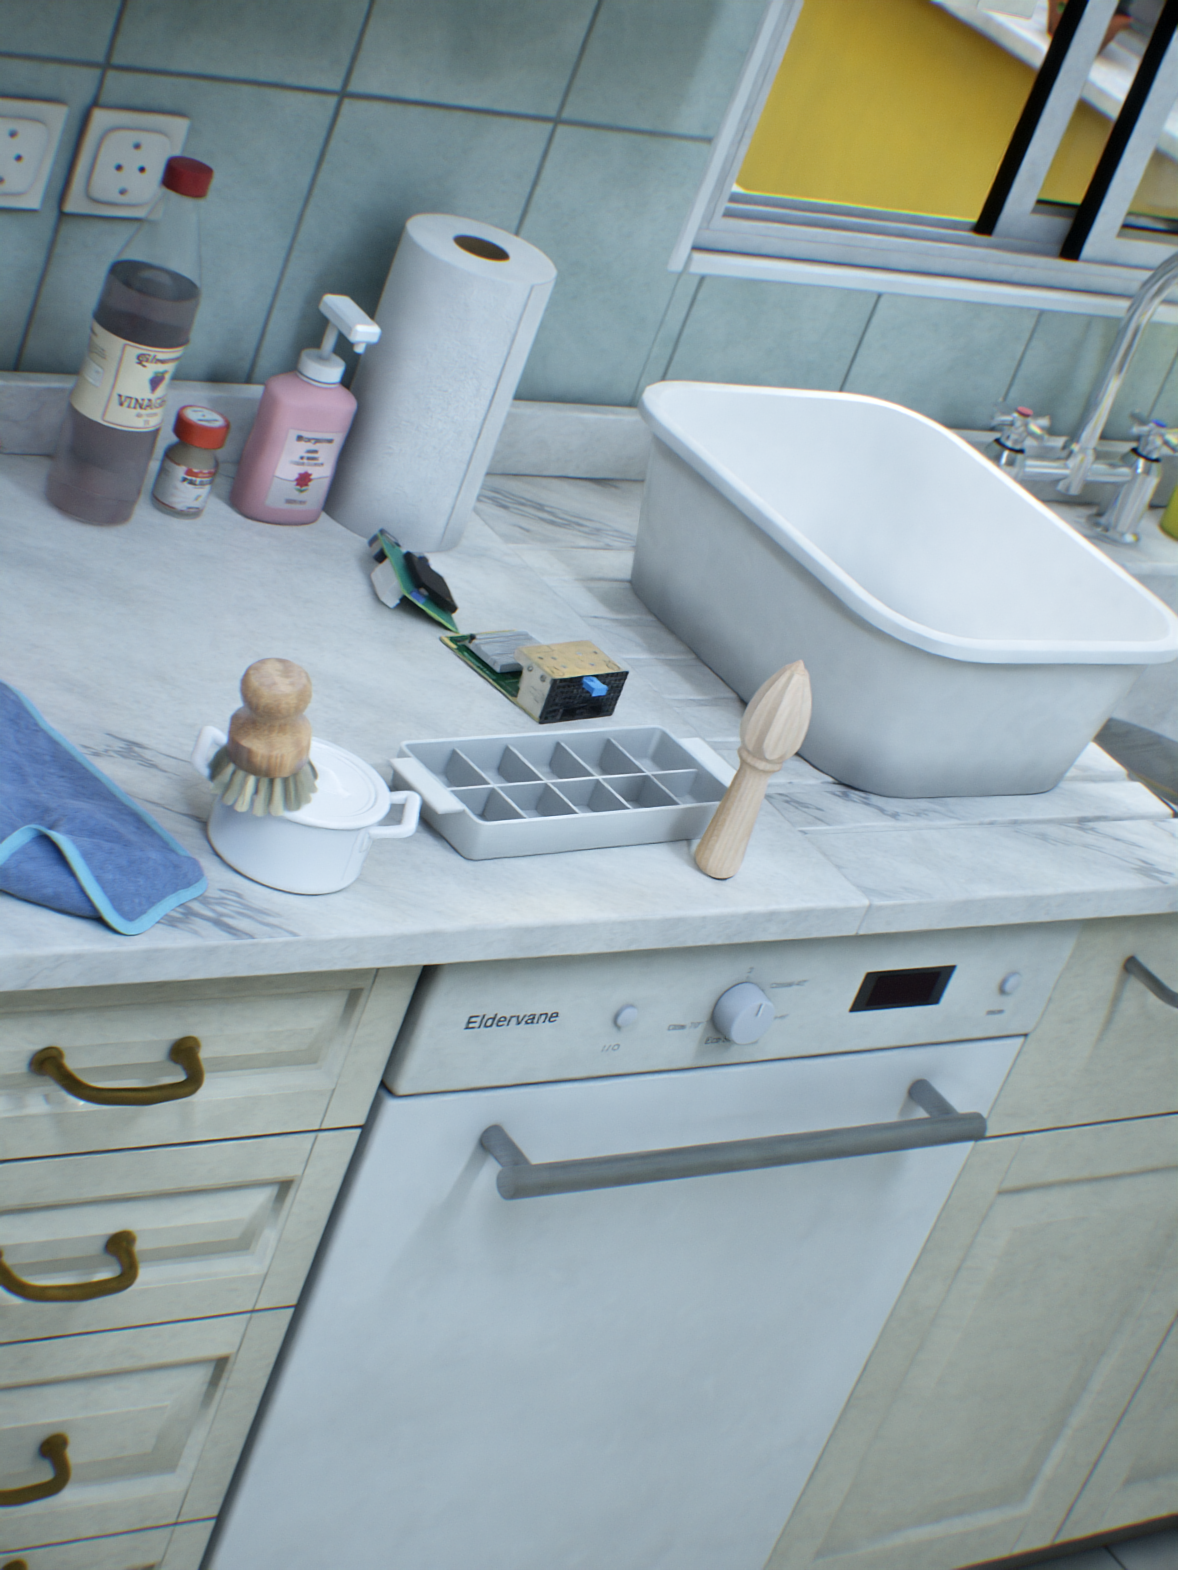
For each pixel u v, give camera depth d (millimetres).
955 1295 2680
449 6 2399
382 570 2397
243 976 1946
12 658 2125
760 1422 2602
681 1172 2241
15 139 2247
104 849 1890
